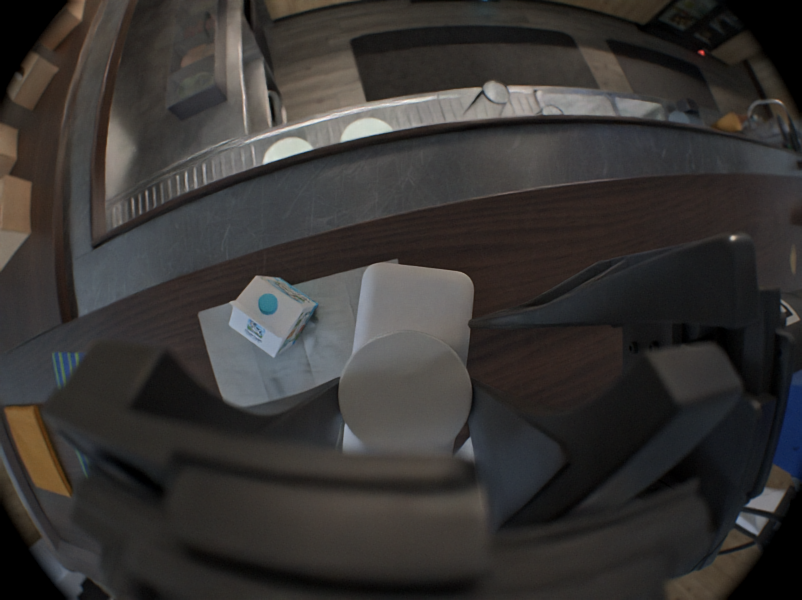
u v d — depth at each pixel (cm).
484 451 10.8
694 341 8.8
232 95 66.0
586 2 129.6
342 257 39.2
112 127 63.3
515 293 40.7
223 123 66.3
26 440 34.7
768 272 45.4
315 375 39.6
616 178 41.2
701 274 5.4
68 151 37.2
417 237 39.6
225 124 66.4
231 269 38.4
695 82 153.8
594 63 147.8
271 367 39.2
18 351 35.3
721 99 157.2
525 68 145.1
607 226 41.2
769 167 48.0
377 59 140.4
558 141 43.0
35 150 33.4
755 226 44.4
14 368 35.2
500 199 40.0
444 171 42.2
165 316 38.0
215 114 66.0
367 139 40.2
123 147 64.2
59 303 36.5
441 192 42.3
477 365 40.8
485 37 142.9
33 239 34.9
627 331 13.0
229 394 39.0
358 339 16.0
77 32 31.5
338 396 12.9
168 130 65.2
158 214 39.4
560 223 40.7
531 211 40.4
